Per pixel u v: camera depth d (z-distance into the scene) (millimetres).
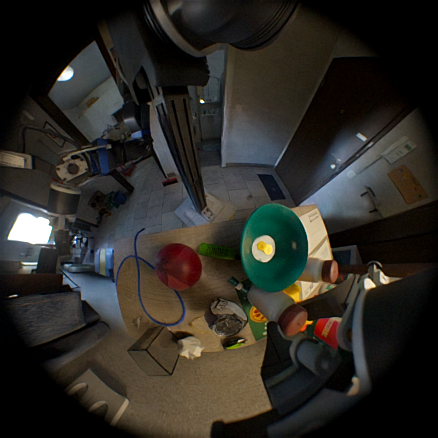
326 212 620
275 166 1471
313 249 157
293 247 128
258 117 595
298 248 116
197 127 1471
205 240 172
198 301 124
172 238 171
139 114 72
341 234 353
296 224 124
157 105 56
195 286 137
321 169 532
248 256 142
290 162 1025
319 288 107
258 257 154
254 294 110
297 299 81
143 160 1807
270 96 296
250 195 1243
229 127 765
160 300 115
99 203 769
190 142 179
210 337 83
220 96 901
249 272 100
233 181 1335
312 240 161
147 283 127
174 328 87
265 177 1407
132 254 148
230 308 115
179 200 1198
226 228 181
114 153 82
